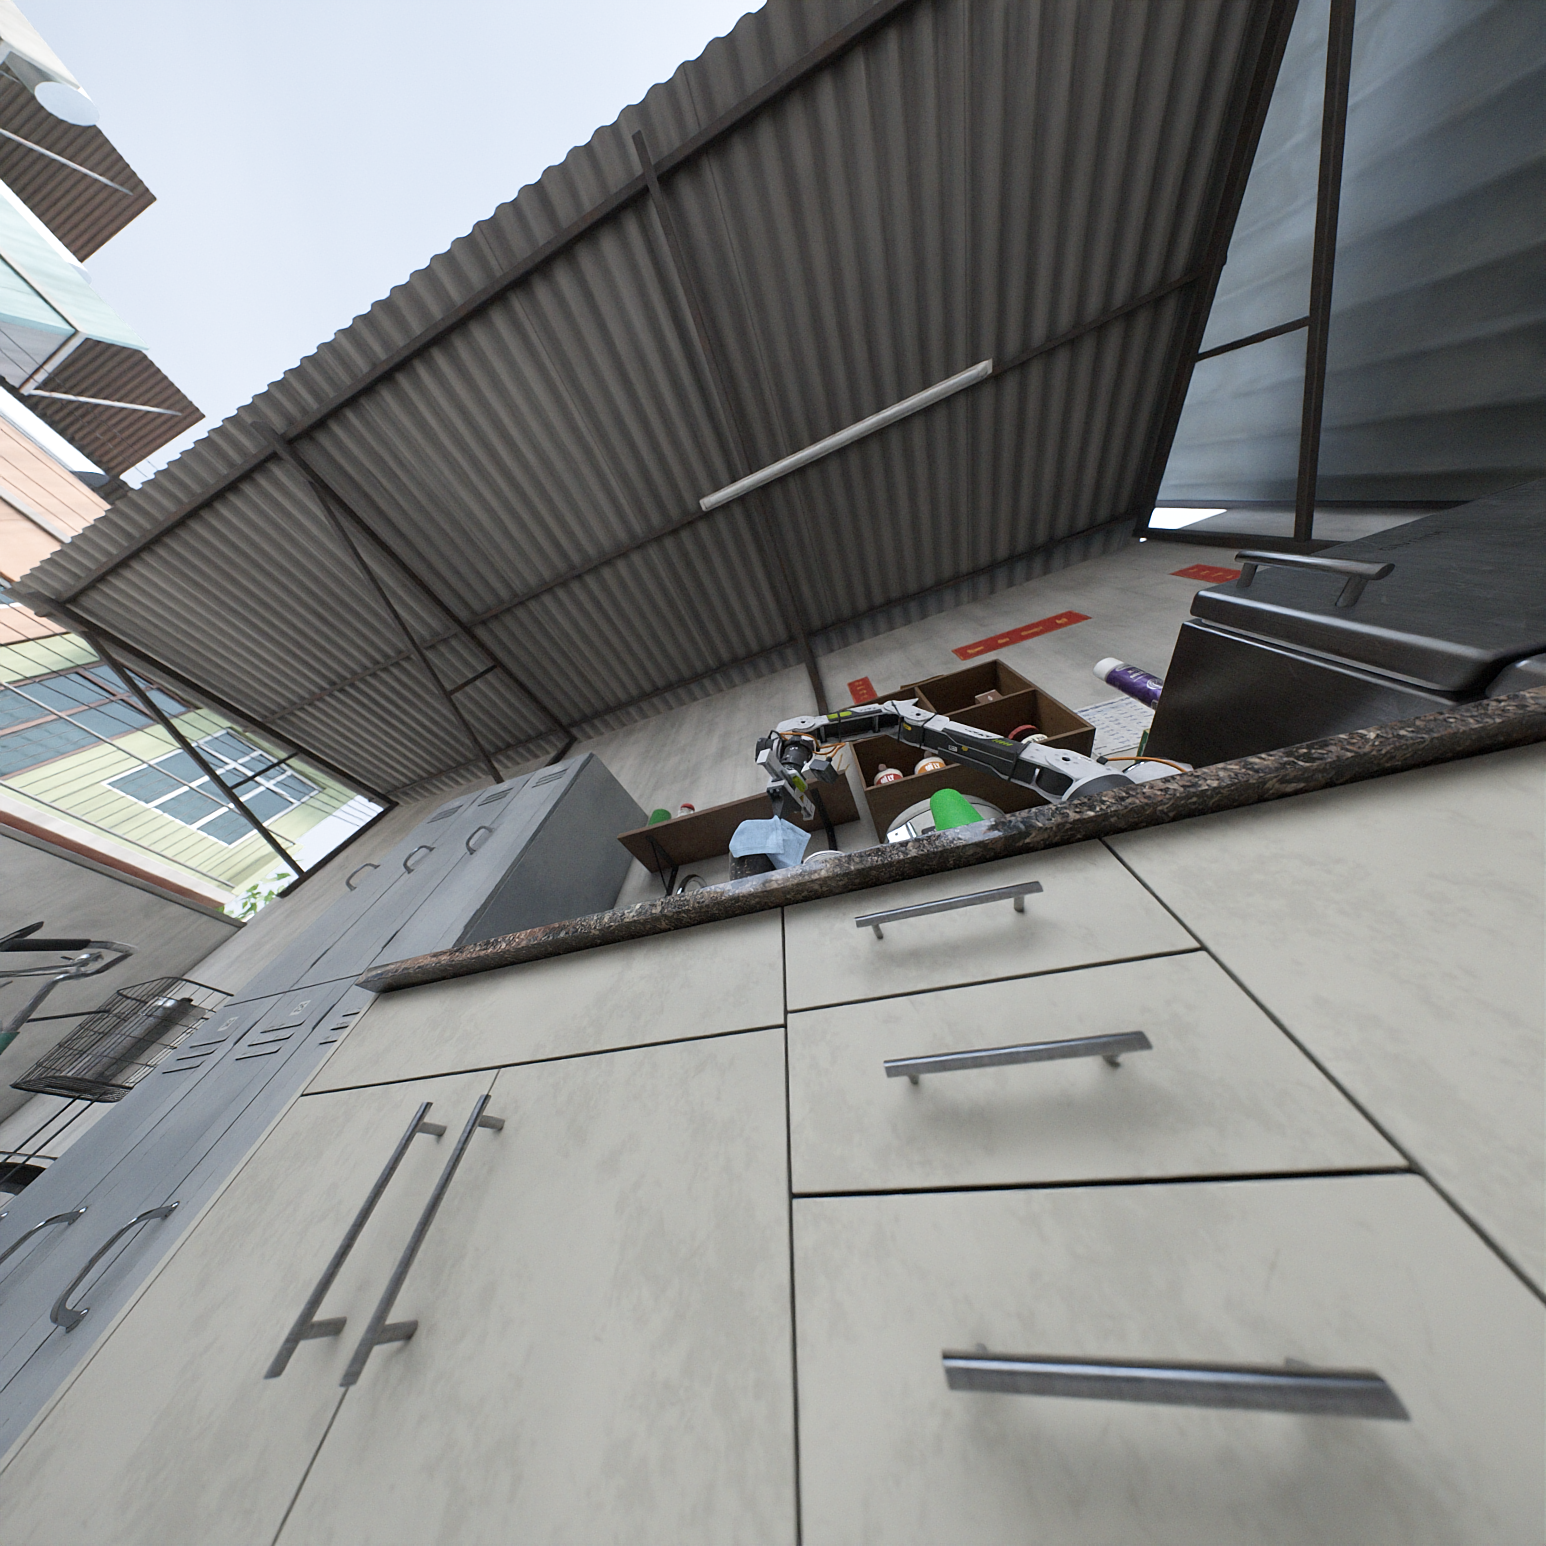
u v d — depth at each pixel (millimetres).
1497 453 1261
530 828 1201
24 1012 982
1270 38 1232
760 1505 209
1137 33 1252
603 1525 221
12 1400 476
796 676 2486
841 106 1328
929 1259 251
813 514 2172
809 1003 401
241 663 2605
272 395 1748
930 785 1031
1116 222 1519
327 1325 325
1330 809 366
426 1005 606
